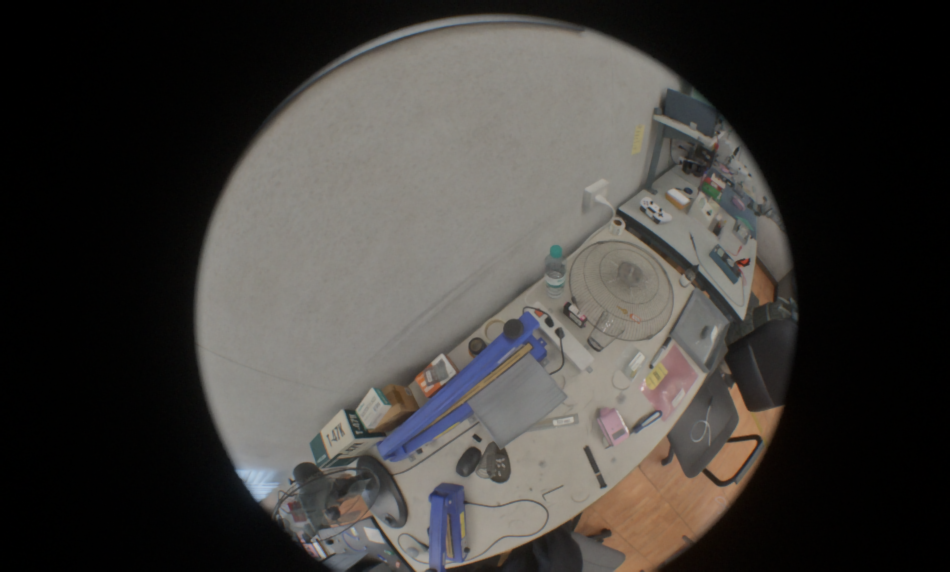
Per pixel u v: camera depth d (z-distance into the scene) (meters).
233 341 0.182
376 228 0.309
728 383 0.622
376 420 0.519
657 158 0.570
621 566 0.506
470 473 0.503
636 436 0.455
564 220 0.640
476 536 0.415
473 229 0.454
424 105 0.193
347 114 0.138
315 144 0.140
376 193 0.264
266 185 0.122
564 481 0.456
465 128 0.261
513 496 0.466
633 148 0.530
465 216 0.414
